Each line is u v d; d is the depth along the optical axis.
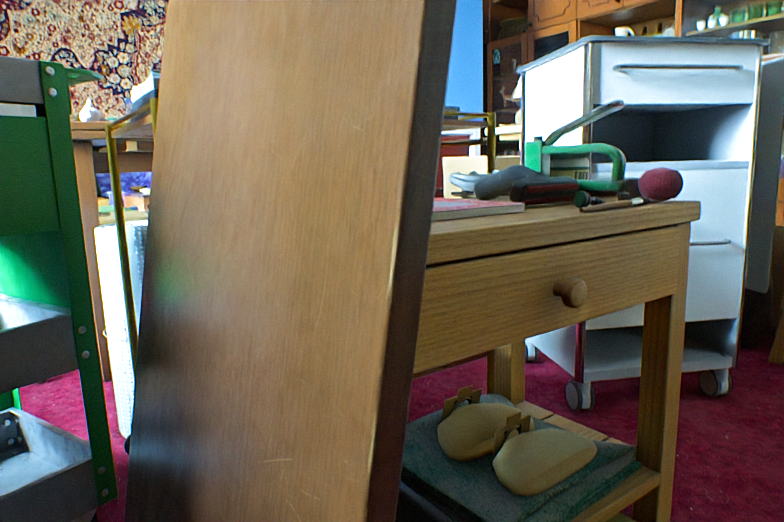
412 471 0.829
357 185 0.299
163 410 0.604
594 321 1.282
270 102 0.404
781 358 1.596
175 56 0.646
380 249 0.278
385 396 0.275
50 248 0.888
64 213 0.813
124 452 1.211
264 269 0.396
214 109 0.512
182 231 0.578
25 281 0.955
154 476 0.623
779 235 1.805
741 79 1.234
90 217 1.541
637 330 1.600
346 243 0.305
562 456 0.792
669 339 0.823
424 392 1.493
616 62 1.186
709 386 1.394
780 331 1.590
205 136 0.530
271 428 0.372
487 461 0.879
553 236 0.619
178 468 0.547
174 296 0.590
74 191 0.824
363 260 0.290
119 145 1.631
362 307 0.289
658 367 0.842
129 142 1.541
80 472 0.862
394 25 0.278
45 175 0.790
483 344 0.573
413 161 0.267
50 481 0.823
